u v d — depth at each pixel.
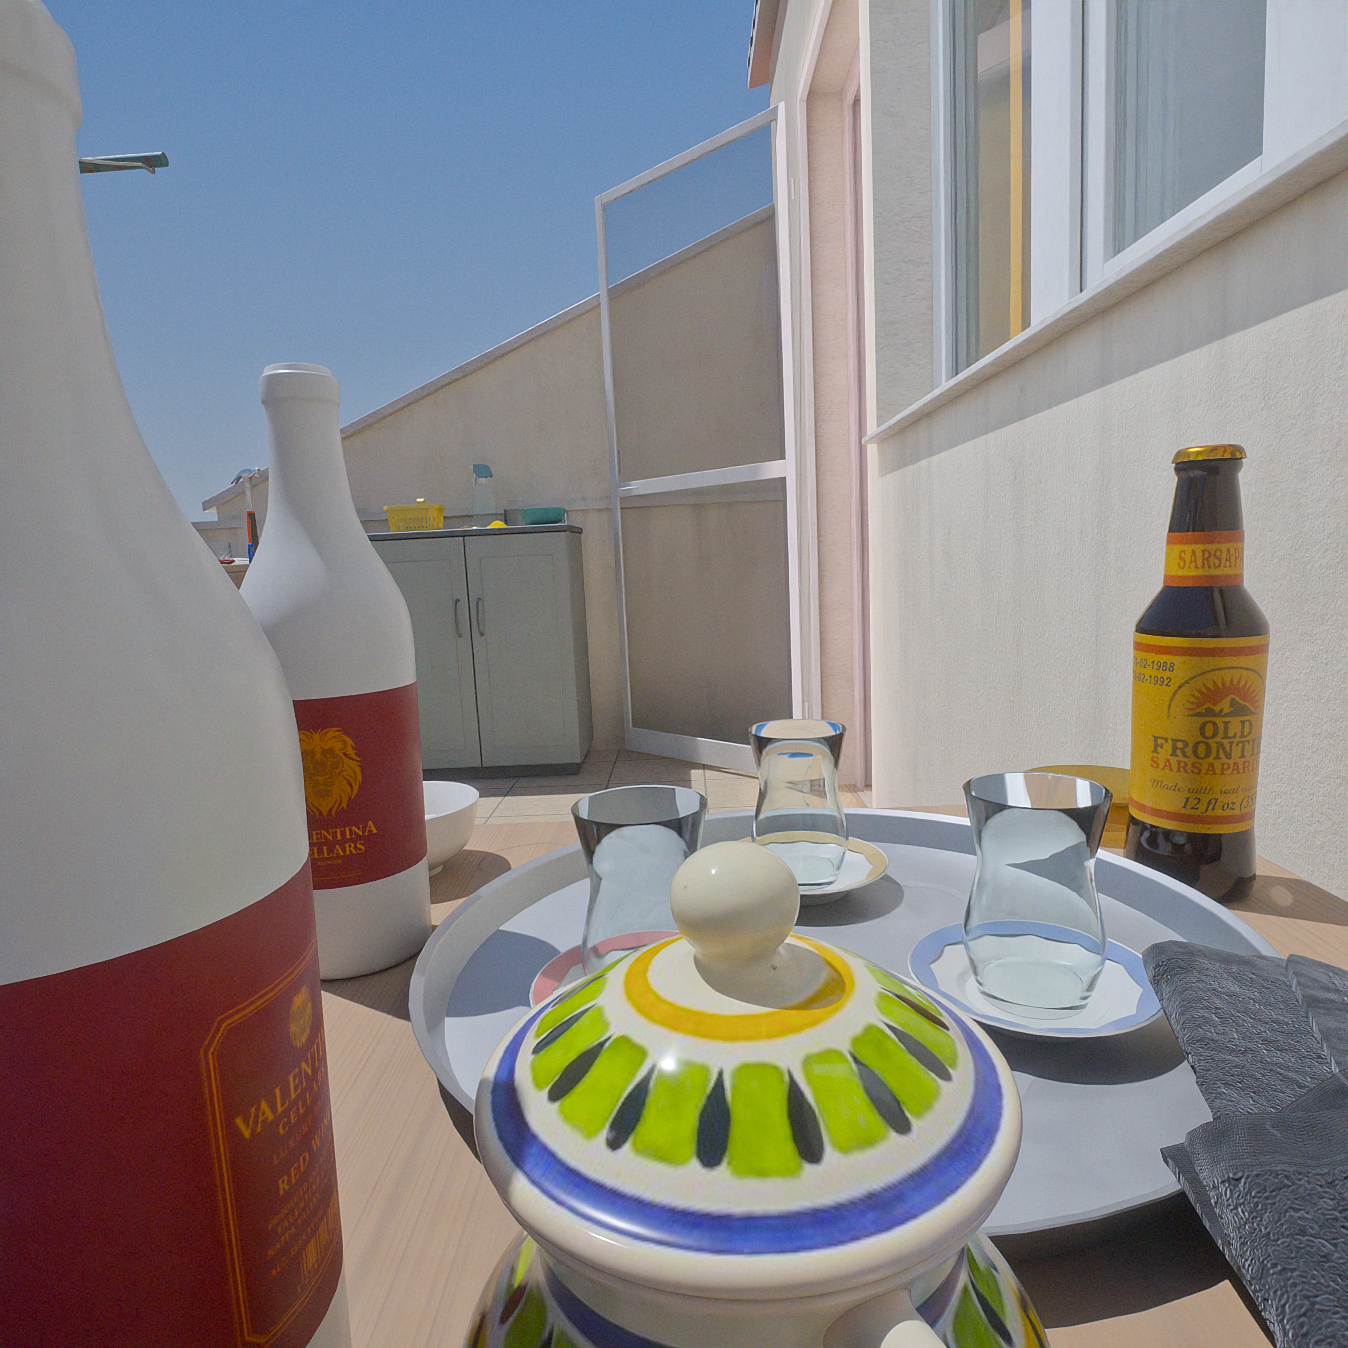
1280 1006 0.279
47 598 0.121
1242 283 0.567
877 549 1.695
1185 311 0.633
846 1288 0.094
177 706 0.130
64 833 0.118
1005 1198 0.240
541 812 2.593
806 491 2.623
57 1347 0.125
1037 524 0.922
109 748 0.121
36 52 0.129
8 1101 0.118
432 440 3.254
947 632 1.261
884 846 0.531
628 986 0.130
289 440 0.380
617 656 3.359
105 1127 0.125
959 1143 0.110
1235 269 0.574
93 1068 0.123
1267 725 0.564
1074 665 0.848
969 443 1.126
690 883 0.124
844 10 2.073
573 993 0.140
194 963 0.132
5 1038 0.117
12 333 0.127
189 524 0.152
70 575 0.124
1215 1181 0.189
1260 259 0.548
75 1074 0.122
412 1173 0.267
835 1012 0.120
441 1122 0.292
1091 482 0.795
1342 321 0.482
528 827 0.617
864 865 0.470
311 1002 0.161
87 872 0.120
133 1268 0.129
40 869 0.116
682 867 0.129
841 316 2.536
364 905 0.393
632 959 0.140
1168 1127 0.265
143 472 0.143
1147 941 0.388
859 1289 0.096
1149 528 0.699
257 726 0.144
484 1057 0.323
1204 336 0.612
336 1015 0.366
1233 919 0.367
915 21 1.548
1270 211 0.534
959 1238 0.103
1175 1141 0.258
